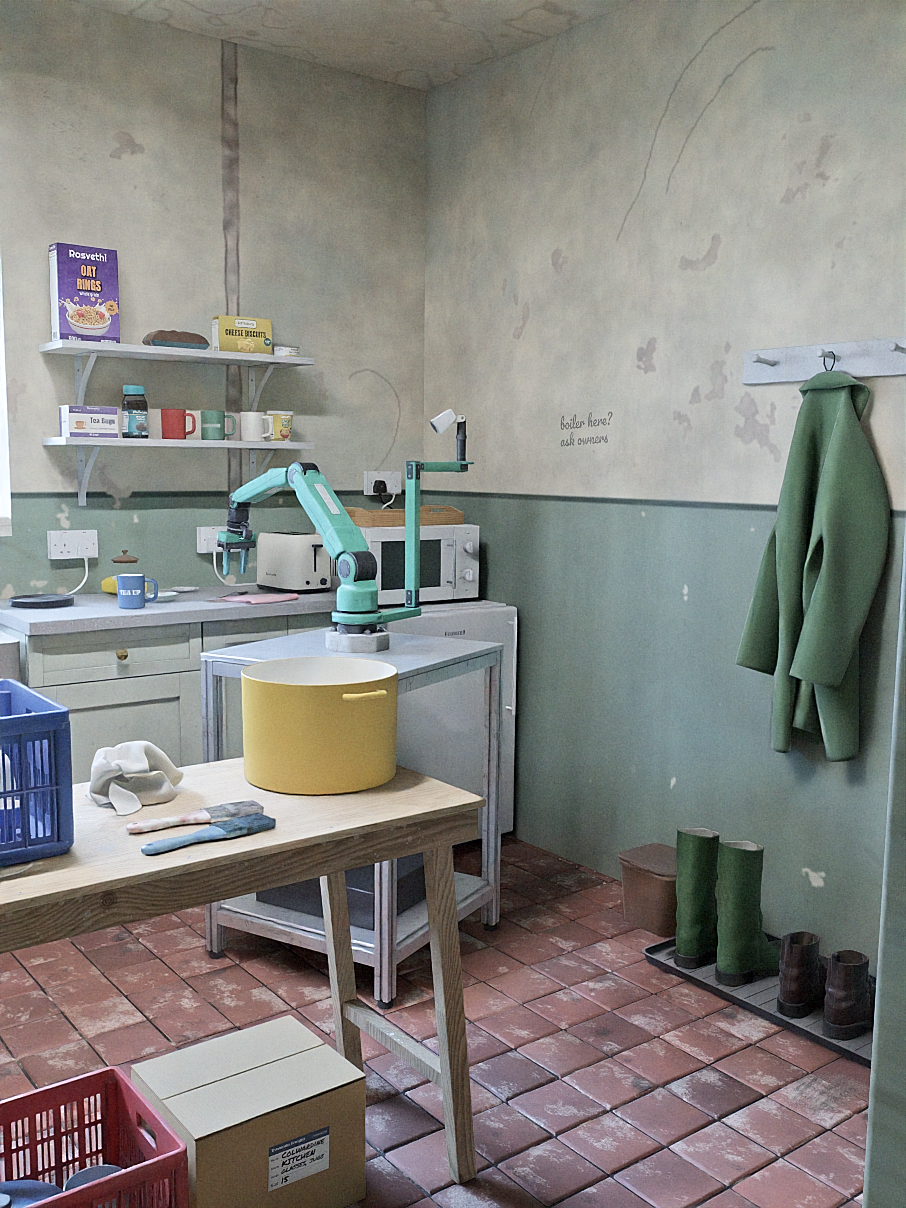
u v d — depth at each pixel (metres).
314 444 4.076
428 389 4.314
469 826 1.996
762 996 2.870
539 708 3.931
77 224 3.490
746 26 3.053
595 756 3.724
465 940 3.203
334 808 1.932
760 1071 2.526
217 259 3.776
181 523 3.803
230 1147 1.889
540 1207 2.058
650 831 3.549
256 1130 1.917
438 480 4.304
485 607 3.922
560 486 3.766
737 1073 2.517
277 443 3.742
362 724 2.011
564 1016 2.768
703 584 3.308
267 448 3.785
